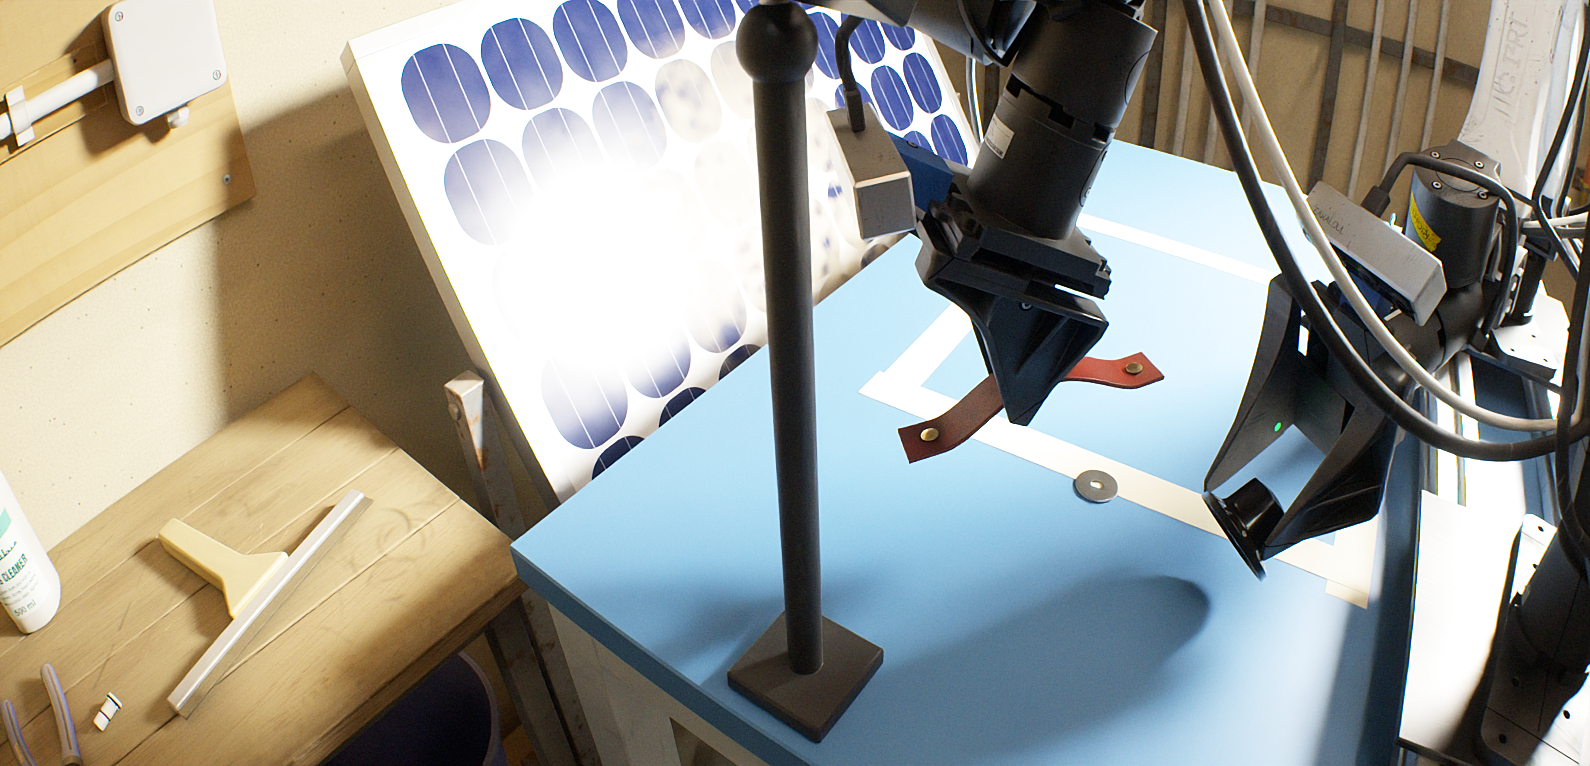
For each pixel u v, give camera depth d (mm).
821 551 497
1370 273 341
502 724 1304
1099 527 496
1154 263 767
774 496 539
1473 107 385
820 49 1103
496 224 749
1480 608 340
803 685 406
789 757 393
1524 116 352
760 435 590
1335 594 425
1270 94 1590
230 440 755
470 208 733
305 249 835
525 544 511
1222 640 414
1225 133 215
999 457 556
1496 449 211
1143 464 539
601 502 541
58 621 536
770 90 266
